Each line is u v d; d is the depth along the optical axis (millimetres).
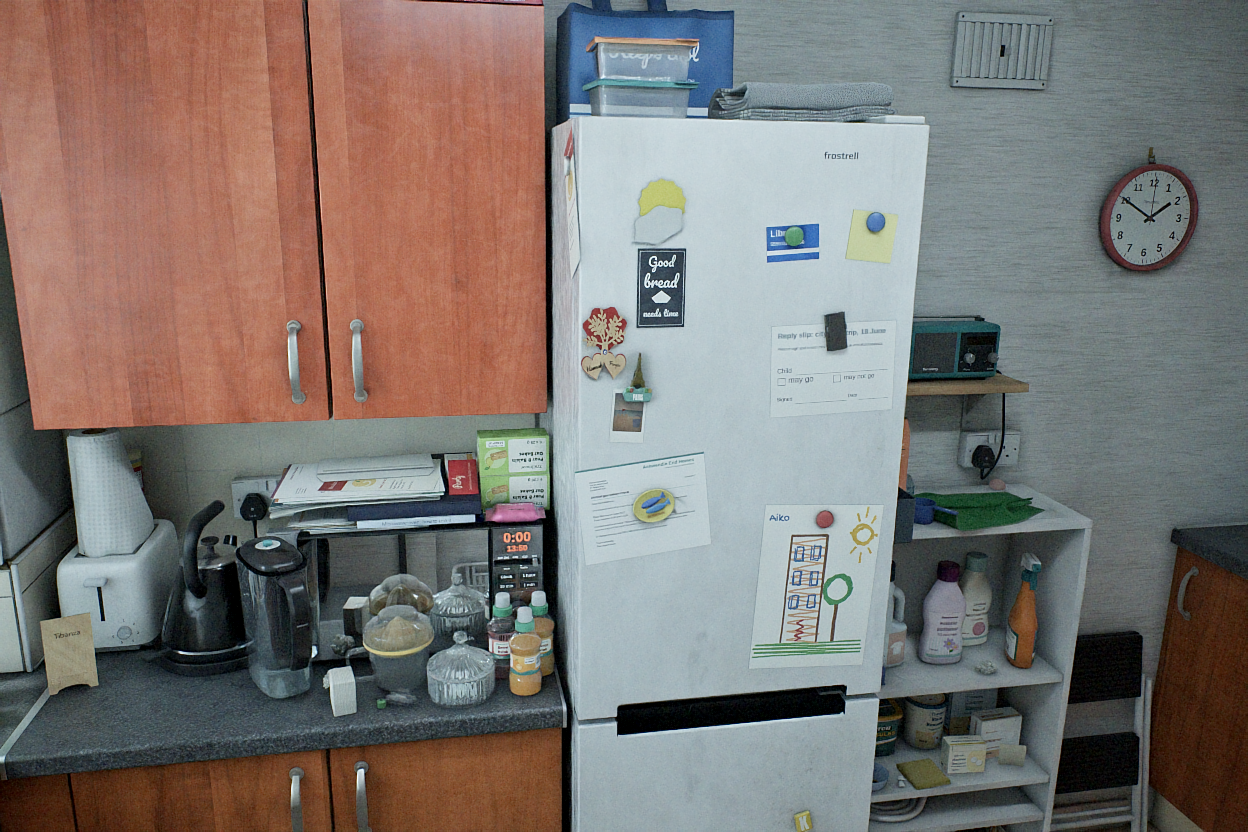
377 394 1719
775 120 1477
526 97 1644
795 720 1670
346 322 1678
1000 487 2321
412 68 1599
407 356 1712
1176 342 2377
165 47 1523
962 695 2420
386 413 1730
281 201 1610
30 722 1558
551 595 1930
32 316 1581
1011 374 2312
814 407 1531
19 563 1679
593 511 1502
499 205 1679
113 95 1525
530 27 1618
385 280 1673
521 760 1660
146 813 1554
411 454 1948
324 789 1603
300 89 1574
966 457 2304
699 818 1681
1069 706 2591
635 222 1400
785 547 1582
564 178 1524
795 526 1576
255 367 1668
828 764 1704
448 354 1725
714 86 1720
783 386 1512
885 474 1585
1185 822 2611
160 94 1537
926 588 2400
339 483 1767
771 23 2004
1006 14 2078
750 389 1503
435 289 1693
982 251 2220
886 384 1545
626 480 1500
